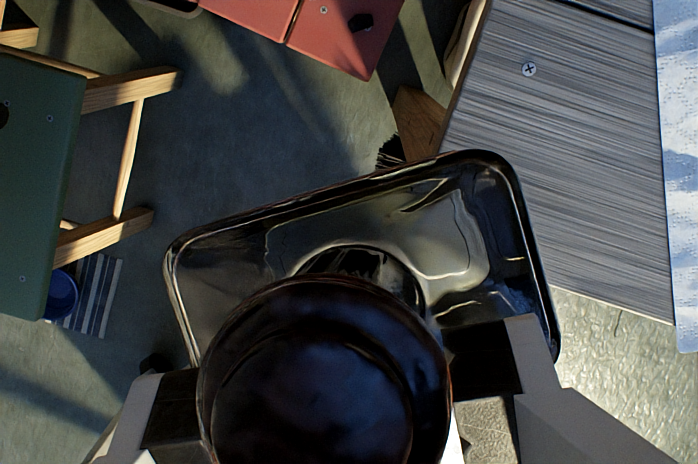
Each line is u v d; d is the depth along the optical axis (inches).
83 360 51.09
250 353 3.28
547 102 14.44
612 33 14.05
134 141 41.46
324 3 27.65
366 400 3.26
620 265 15.25
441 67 44.85
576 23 14.03
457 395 3.70
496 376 3.75
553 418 3.42
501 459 3.92
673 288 15.29
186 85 45.80
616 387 49.90
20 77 28.87
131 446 3.90
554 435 3.39
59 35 45.33
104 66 45.71
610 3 13.92
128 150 41.45
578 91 14.36
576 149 14.66
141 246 48.71
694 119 14.37
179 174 47.31
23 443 53.04
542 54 14.21
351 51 28.07
